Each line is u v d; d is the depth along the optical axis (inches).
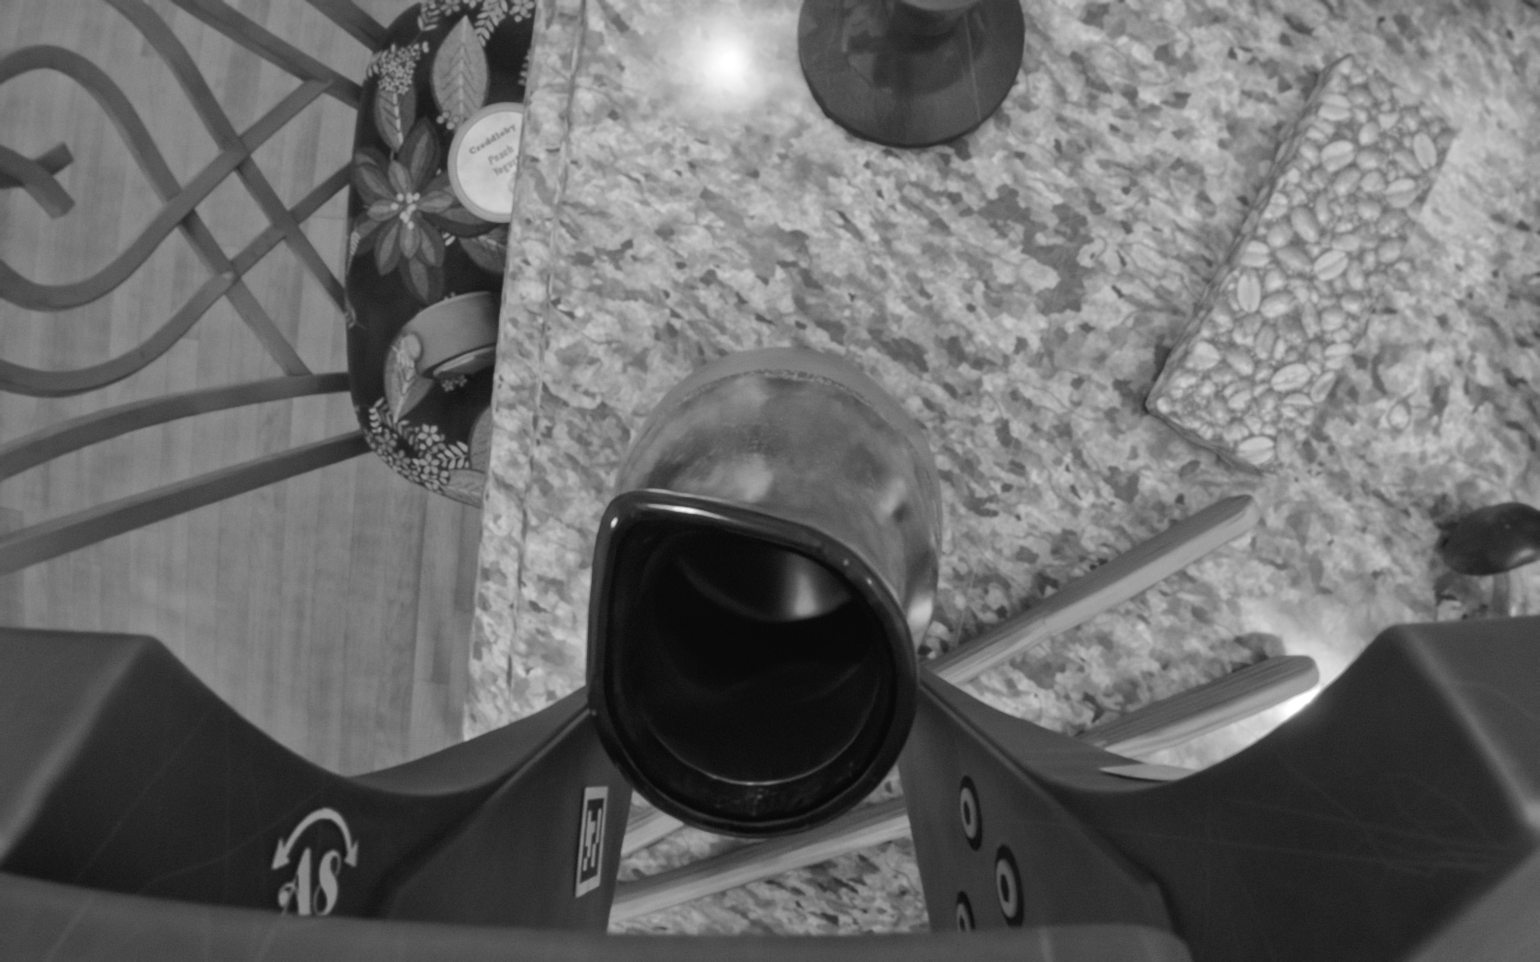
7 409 49.27
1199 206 9.18
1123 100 9.13
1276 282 8.65
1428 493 9.27
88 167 47.34
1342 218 8.53
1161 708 9.51
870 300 9.55
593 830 4.19
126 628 49.97
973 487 9.66
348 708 49.24
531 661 10.25
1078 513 9.61
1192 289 9.28
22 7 46.73
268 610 49.04
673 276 9.69
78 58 15.05
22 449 14.55
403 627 48.47
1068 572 9.68
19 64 13.93
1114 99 9.14
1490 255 8.95
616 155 9.60
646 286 9.72
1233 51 8.98
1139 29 9.04
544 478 10.02
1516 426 9.11
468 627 48.17
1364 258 8.56
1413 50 8.80
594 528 10.04
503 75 21.12
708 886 9.69
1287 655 9.43
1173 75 9.06
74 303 15.66
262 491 48.35
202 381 48.00
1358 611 9.46
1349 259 8.57
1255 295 8.68
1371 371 9.20
